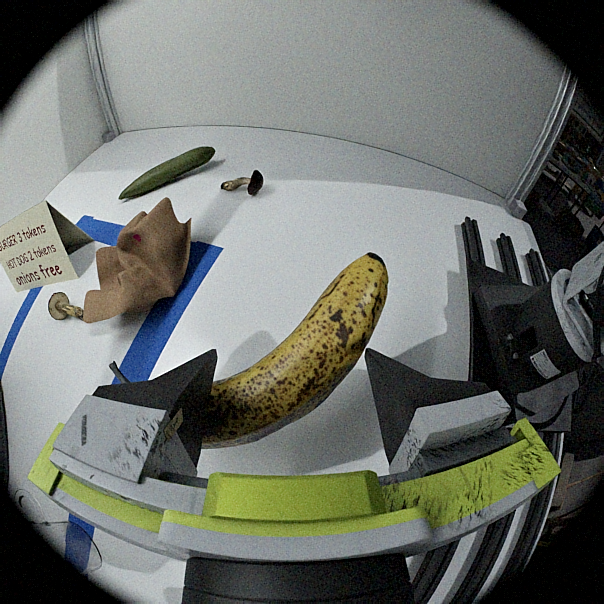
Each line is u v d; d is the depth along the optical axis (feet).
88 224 1.024
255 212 1.040
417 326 0.794
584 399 0.361
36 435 0.480
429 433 0.204
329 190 1.136
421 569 0.362
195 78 1.236
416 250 0.966
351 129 1.370
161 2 0.617
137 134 1.636
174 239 0.829
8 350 0.623
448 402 0.238
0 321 0.688
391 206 1.101
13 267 0.694
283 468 0.571
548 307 0.486
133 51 0.977
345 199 1.106
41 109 0.772
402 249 0.964
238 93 1.318
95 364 0.671
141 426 0.200
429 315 0.816
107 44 0.846
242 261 0.903
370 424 0.636
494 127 0.960
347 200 1.103
